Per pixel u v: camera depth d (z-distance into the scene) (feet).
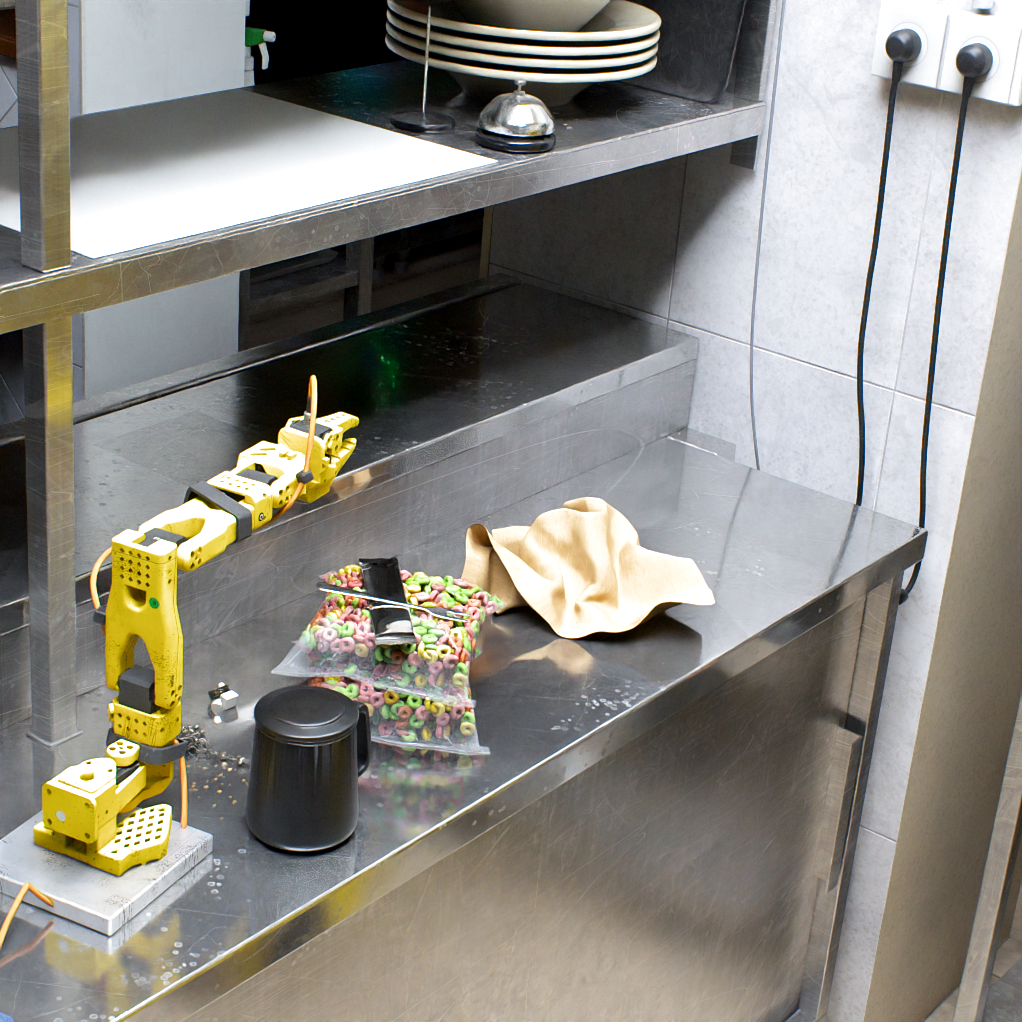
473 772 5.974
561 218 8.832
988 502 8.228
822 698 7.971
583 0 7.315
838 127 7.857
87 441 6.969
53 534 5.656
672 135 7.501
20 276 5.299
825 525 7.826
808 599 7.217
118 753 5.348
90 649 6.175
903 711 8.432
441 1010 6.209
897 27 7.447
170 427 7.142
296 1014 5.581
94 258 5.486
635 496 7.938
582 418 7.979
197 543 5.286
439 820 5.725
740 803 7.668
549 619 6.799
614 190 8.612
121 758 5.343
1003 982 9.155
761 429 8.482
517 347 8.199
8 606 5.840
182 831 5.472
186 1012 5.032
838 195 7.941
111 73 10.693
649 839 7.150
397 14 7.521
